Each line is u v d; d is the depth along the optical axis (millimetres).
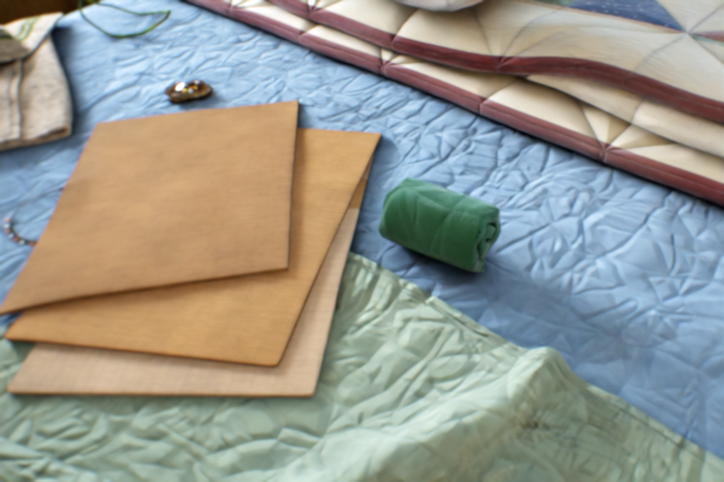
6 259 542
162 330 464
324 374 439
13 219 583
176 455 397
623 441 397
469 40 716
